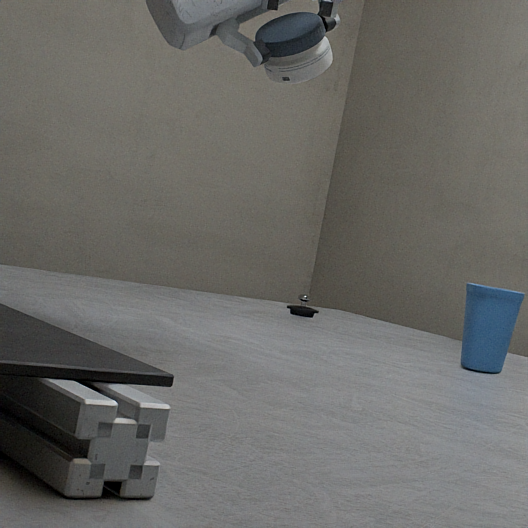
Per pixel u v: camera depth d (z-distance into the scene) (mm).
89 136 1924
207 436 624
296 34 1019
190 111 2048
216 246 2108
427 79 2096
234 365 963
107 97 1940
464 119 2003
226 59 2088
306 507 501
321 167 2250
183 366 896
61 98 1886
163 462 538
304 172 2224
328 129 2253
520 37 1933
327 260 2229
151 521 431
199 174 2071
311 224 2246
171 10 980
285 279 2216
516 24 1946
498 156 1924
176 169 2039
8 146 1833
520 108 1904
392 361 1256
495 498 597
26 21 1834
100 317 1154
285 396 834
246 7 1013
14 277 1451
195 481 511
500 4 1984
